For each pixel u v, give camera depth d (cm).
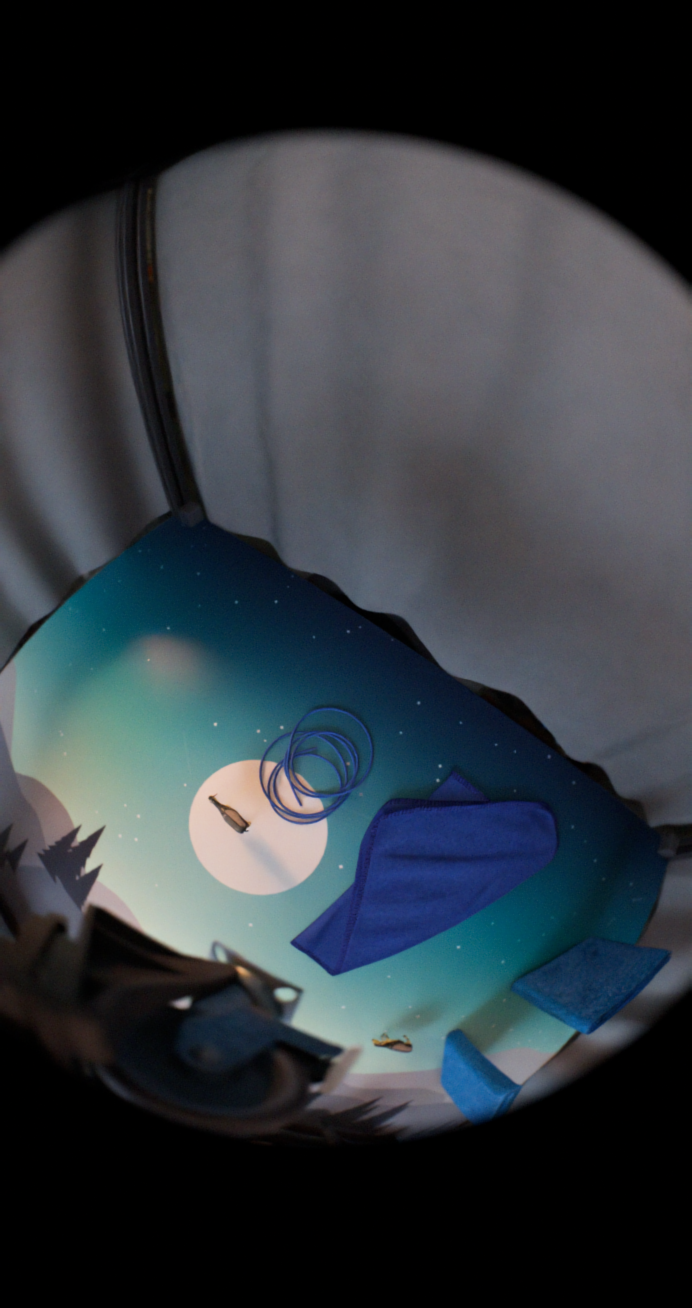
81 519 44.8
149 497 58.0
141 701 41.0
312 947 25.2
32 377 20.1
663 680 20.9
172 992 5.1
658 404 8.5
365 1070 11.8
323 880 30.7
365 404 26.1
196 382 35.0
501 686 43.7
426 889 29.2
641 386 8.5
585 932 21.8
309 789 36.7
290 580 53.8
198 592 51.7
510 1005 16.8
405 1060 12.7
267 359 26.7
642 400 9.3
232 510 55.2
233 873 30.3
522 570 27.2
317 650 47.0
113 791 33.7
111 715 39.4
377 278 14.3
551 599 28.0
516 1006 16.4
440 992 20.8
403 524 35.8
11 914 16.9
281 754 38.9
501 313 12.8
